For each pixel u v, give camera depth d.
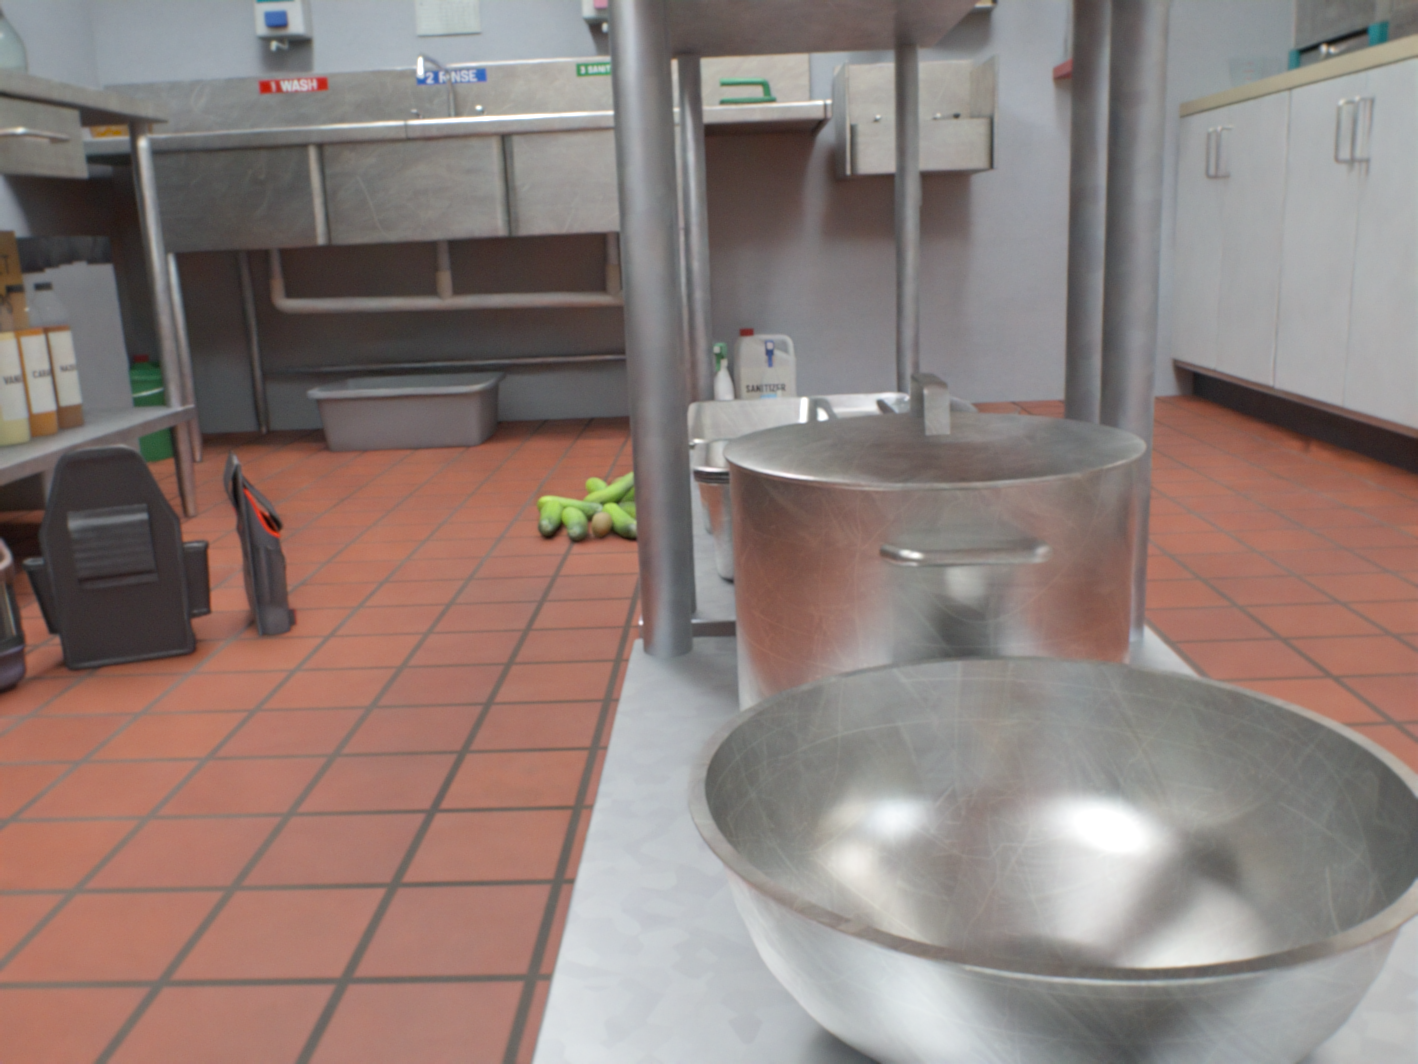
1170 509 2.474
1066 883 0.579
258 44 3.855
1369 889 0.470
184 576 1.808
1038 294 3.976
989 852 0.595
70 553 1.750
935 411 0.719
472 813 1.283
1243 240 3.378
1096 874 0.577
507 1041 0.912
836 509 0.664
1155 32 0.857
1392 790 0.472
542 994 0.968
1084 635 0.682
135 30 3.854
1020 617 0.661
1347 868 0.490
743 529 0.732
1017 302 3.984
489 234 3.370
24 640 1.705
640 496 0.951
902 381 2.140
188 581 1.823
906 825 0.599
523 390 4.094
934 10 1.706
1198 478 2.753
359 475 3.240
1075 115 0.981
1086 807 0.597
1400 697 1.475
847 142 3.507
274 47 3.694
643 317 0.913
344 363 4.088
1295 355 3.087
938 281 3.975
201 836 1.256
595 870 0.650
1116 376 0.918
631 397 0.937
